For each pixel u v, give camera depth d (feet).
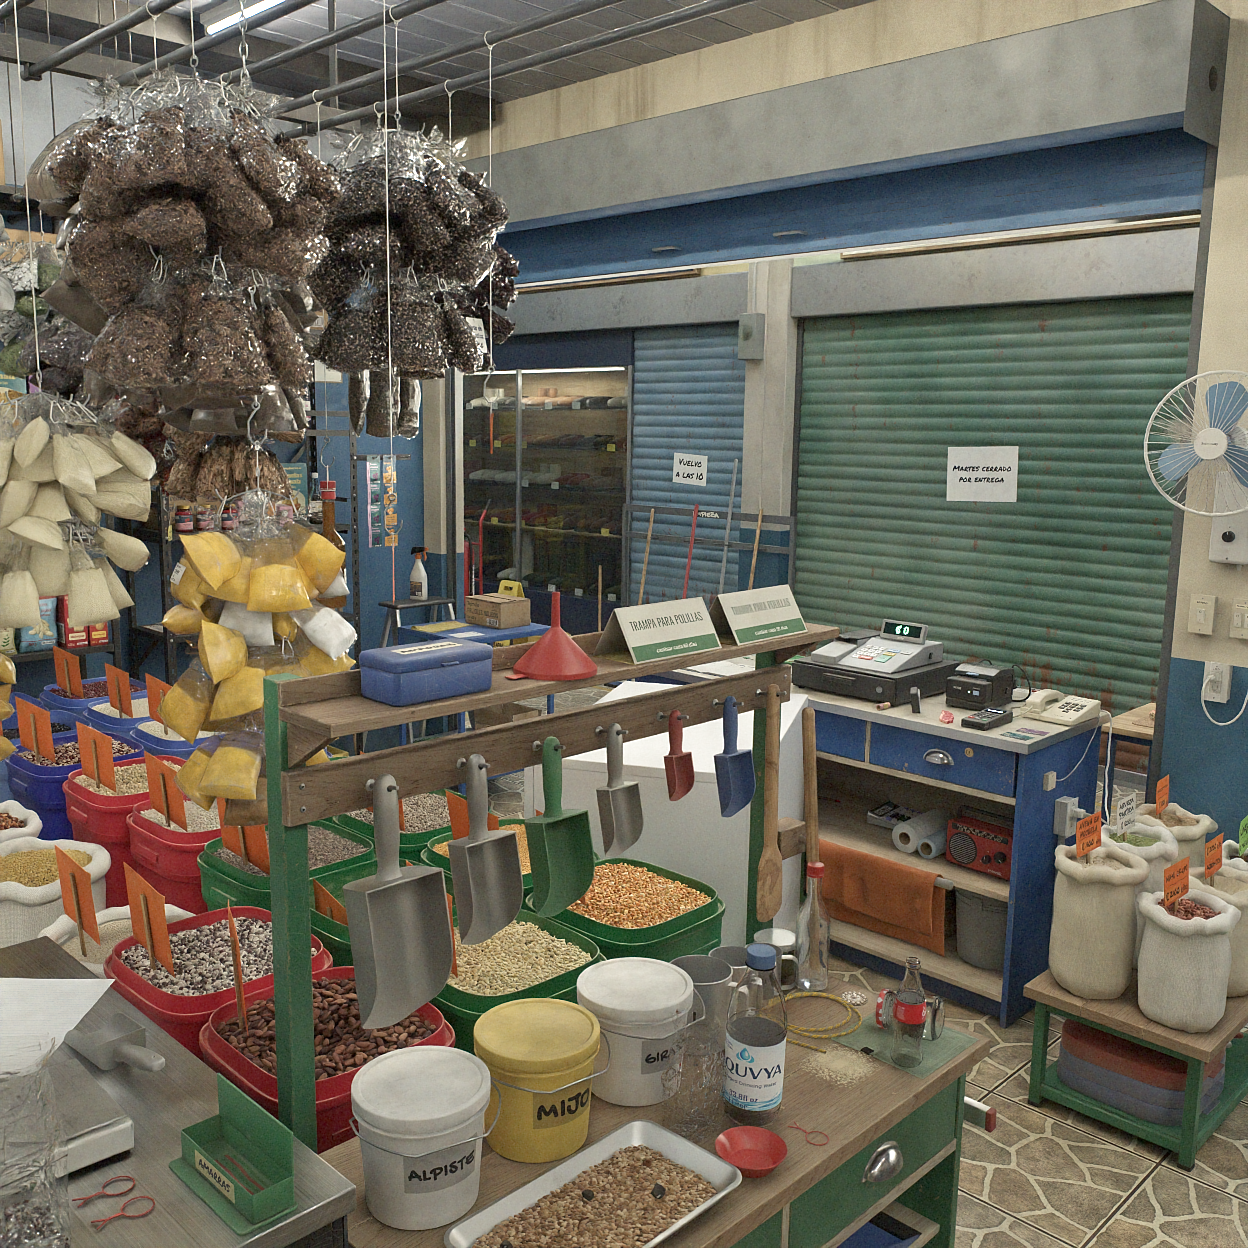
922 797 14.192
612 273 17.231
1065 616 20.859
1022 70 11.732
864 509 23.468
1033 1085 10.488
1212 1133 9.920
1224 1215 9.079
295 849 4.993
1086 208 12.485
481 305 9.409
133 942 7.547
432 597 20.109
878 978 12.909
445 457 20.526
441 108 17.848
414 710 4.852
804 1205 5.582
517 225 17.791
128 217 5.823
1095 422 20.082
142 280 6.025
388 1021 5.210
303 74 16.200
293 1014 5.090
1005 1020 11.843
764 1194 5.213
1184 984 9.500
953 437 21.942
